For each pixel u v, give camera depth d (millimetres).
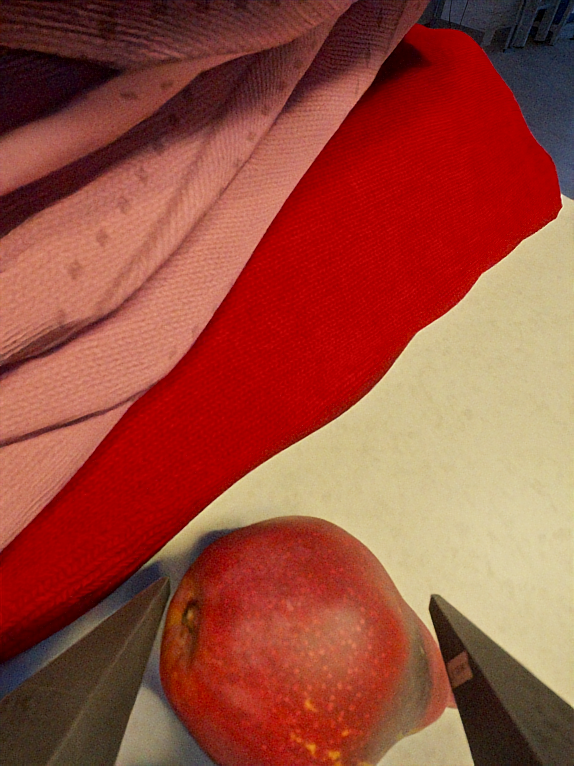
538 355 186
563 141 1944
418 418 167
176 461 110
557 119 2098
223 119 86
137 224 74
